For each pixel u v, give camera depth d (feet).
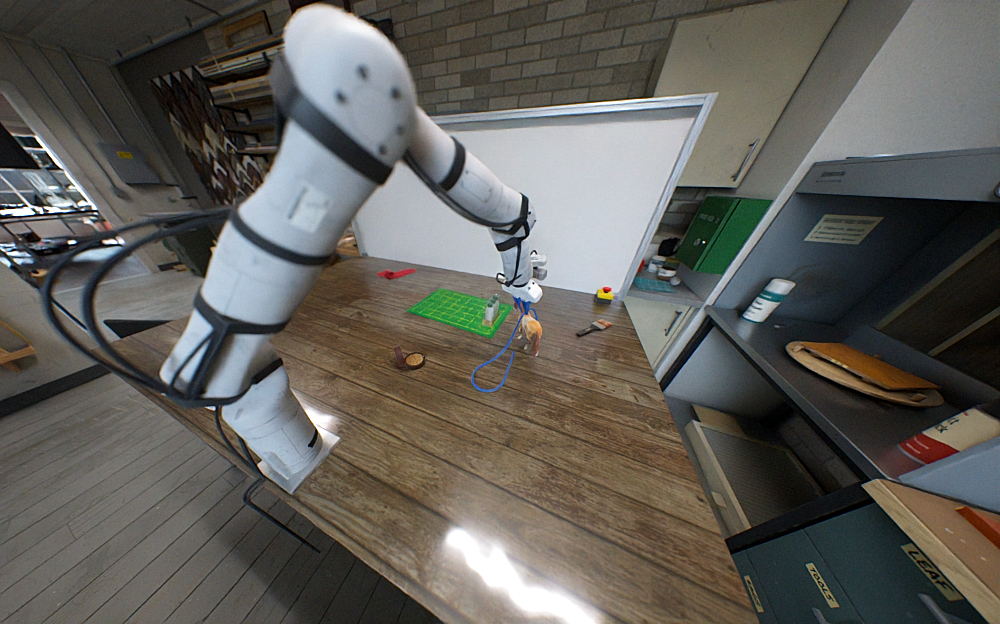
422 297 3.841
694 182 3.792
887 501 1.488
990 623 1.108
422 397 2.085
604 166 3.155
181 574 2.983
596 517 1.360
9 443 4.373
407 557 1.203
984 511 1.396
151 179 11.057
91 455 4.214
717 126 3.406
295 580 2.956
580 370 2.419
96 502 3.617
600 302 3.757
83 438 4.481
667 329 4.303
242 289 0.751
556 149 3.267
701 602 1.091
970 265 2.203
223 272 0.725
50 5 6.540
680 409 4.508
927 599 1.273
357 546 1.235
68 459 4.149
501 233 1.480
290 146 0.561
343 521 1.324
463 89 5.239
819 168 2.554
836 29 2.656
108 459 4.161
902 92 2.235
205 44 7.430
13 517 3.442
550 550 1.235
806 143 2.680
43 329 5.029
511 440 1.754
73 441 4.427
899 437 1.801
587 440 1.765
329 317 3.242
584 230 3.641
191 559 3.100
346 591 2.884
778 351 2.710
